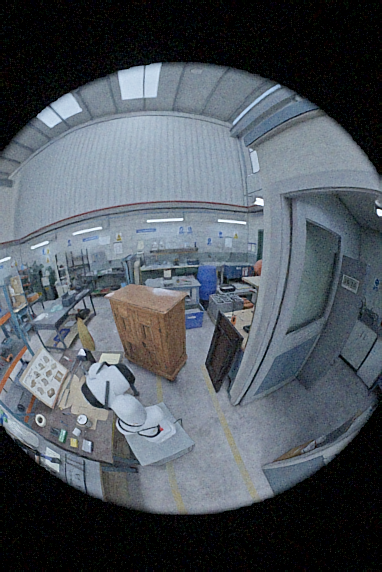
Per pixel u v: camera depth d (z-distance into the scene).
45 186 2.930
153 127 3.037
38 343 1.973
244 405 1.235
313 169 0.266
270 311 0.792
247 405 1.224
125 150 3.341
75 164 3.019
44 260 4.079
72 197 3.601
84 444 0.308
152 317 1.383
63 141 2.099
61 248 4.148
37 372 0.556
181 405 1.344
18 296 1.931
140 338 1.615
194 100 1.898
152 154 3.631
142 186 4.089
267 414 1.019
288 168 0.403
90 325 2.943
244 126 2.534
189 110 2.664
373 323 0.692
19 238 3.305
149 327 1.466
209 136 3.542
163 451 0.457
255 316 0.964
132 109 2.211
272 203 0.622
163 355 1.534
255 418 1.020
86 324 2.969
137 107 2.137
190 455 0.700
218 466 0.524
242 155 4.029
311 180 0.310
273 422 0.883
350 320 0.694
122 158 3.496
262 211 4.094
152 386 1.616
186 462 0.613
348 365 0.997
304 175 0.332
